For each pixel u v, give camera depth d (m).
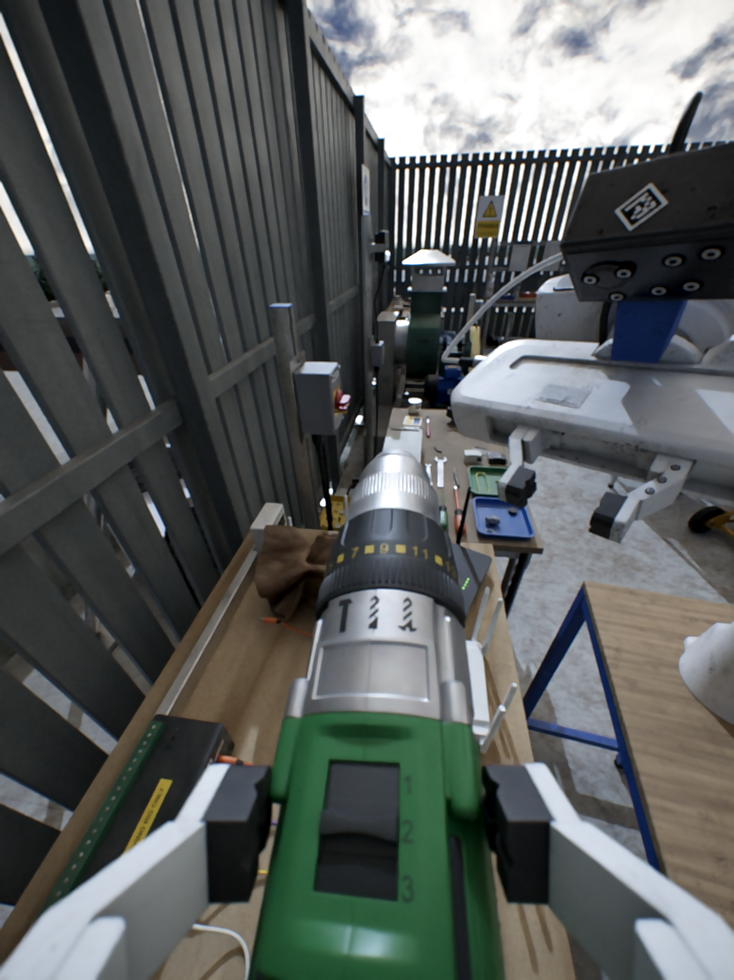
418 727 0.086
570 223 0.158
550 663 0.965
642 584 1.828
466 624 0.730
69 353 0.588
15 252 0.501
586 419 0.196
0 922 0.948
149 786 0.459
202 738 0.502
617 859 0.062
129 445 0.687
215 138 0.926
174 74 0.770
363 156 2.346
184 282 0.861
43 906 0.369
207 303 0.945
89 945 0.051
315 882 0.072
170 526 0.865
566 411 0.204
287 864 0.074
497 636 0.707
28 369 0.529
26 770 0.569
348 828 0.074
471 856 0.078
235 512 0.994
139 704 0.806
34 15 0.503
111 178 0.580
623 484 2.562
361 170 2.388
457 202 4.332
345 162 2.230
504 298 4.309
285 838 0.078
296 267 1.549
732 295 0.152
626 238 0.144
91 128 0.546
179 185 0.810
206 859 0.071
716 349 0.186
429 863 0.070
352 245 2.595
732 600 1.740
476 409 0.238
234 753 0.553
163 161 0.757
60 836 0.478
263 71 1.145
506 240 4.482
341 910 0.067
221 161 0.959
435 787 0.079
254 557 0.837
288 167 1.390
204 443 0.866
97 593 0.675
